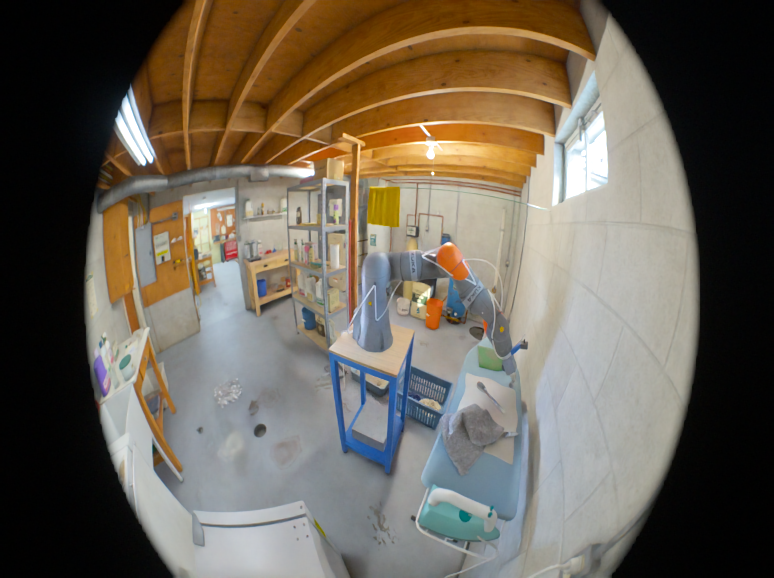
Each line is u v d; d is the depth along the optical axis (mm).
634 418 97
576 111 416
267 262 3058
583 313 451
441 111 1156
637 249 157
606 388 234
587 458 217
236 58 444
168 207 1328
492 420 678
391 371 953
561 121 606
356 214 1929
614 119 147
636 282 163
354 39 575
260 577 152
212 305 3104
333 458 1300
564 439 371
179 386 1216
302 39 555
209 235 5688
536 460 512
